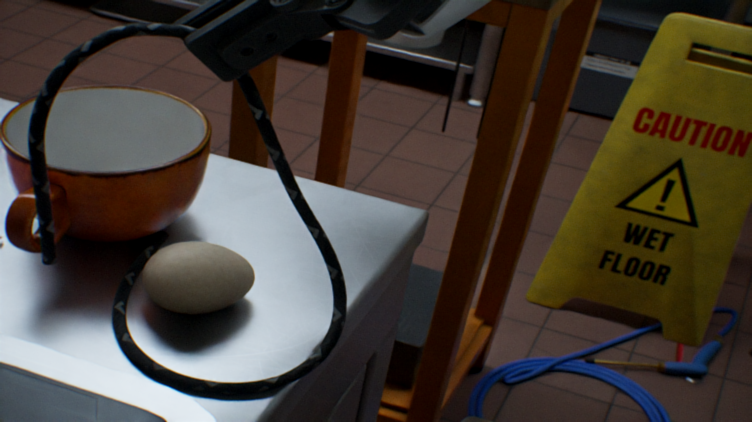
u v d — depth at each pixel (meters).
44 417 0.397
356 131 2.400
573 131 2.498
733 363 1.840
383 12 0.430
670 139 1.747
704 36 1.673
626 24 2.375
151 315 0.555
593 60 2.470
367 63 2.698
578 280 1.885
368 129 2.413
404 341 1.461
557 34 1.324
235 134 1.260
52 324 0.542
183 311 0.541
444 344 1.352
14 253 0.588
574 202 1.836
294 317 0.565
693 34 1.677
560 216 2.184
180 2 2.649
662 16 2.410
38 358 0.390
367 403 0.736
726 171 1.738
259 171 0.683
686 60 1.698
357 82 1.501
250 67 0.476
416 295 1.549
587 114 2.577
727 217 1.764
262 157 1.290
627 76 2.466
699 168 1.750
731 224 1.766
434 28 0.450
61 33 2.680
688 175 1.759
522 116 1.121
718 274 1.803
